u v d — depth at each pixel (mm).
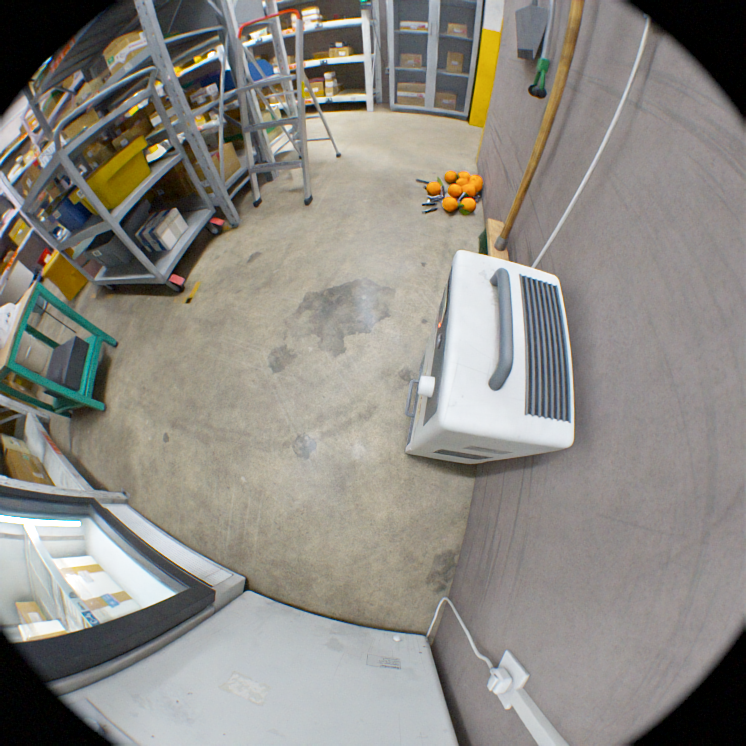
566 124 299
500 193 845
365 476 743
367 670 344
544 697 106
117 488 716
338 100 1783
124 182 553
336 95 1769
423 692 272
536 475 401
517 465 486
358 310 943
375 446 773
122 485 722
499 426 291
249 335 929
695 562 59
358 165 1358
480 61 1061
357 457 763
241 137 1177
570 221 367
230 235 1164
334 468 754
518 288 361
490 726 125
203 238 1184
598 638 113
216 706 130
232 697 167
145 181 626
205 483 739
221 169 917
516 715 112
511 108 610
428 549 656
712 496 71
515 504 443
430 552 652
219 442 789
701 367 112
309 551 664
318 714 186
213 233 1158
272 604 546
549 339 326
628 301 229
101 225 538
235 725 105
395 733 153
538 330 332
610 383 258
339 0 741
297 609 560
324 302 963
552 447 289
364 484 734
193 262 1115
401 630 558
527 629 234
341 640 453
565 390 300
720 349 88
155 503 705
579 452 298
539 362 315
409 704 235
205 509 706
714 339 96
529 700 118
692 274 117
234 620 407
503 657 230
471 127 1702
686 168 77
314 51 1413
